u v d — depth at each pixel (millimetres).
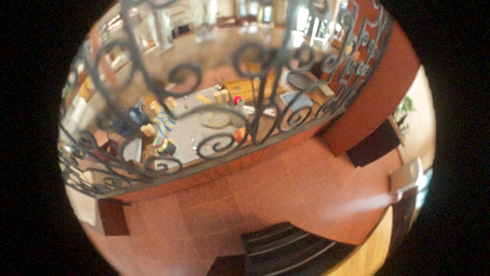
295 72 277
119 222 502
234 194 1041
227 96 778
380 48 259
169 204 918
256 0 97
